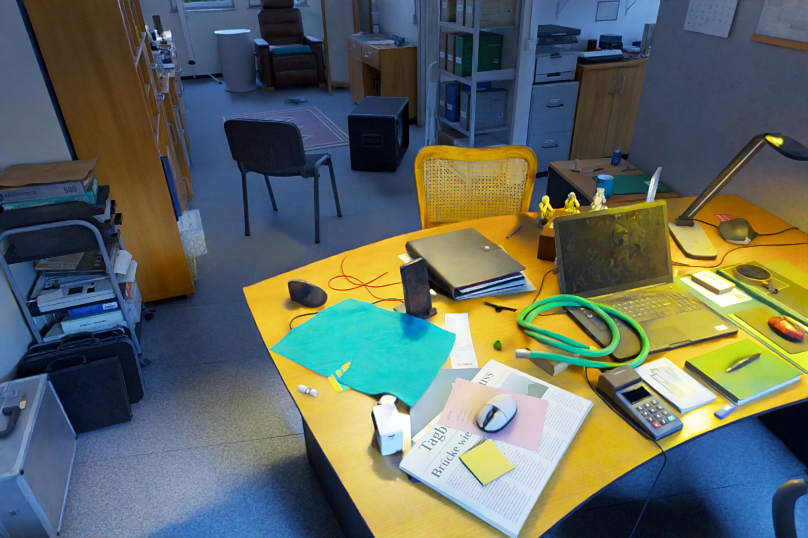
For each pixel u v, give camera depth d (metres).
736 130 2.193
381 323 1.451
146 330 2.668
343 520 1.646
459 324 1.448
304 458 1.976
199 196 4.155
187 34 7.402
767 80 2.018
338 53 6.707
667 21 2.558
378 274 1.682
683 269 1.684
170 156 3.464
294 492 1.851
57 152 2.312
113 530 1.737
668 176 2.661
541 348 1.304
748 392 1.185
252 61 7.292
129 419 2.126
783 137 1.309
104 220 2.141
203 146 5.253
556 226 1.479
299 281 1.519
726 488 1.843
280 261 3.254
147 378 2.363
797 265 1.697
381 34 6.266
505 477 1.000
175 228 2.679
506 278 1.562
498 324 1.448
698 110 2.404
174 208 2.670
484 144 4.163
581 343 1.314
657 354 1.332
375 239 3.489
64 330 2.246
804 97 1.870
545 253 1.731
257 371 2.394
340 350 1.354
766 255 1.754
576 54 4.045
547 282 1.628
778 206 2.022
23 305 2.116
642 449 1.078
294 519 1.763
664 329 1.393
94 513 1.791
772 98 2.003
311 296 1.522
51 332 2.282
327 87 7.528
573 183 2.701
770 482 1.861
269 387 2.304
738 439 2.026
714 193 1.696
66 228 2.059
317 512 1.784
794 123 1.920
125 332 2.307
